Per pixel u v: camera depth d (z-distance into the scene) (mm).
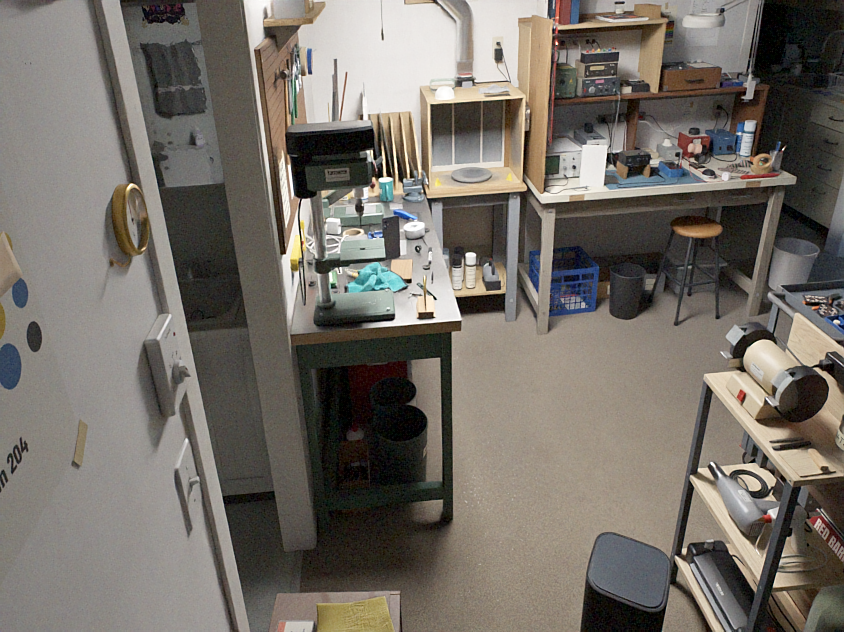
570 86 3548
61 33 662
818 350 1766
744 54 3841
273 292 2004
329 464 2629
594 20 3552
